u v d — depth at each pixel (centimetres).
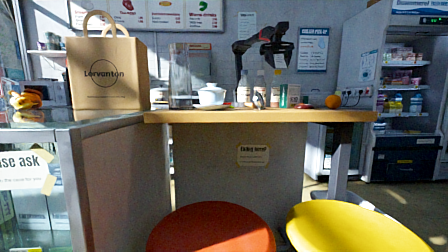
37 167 28.7
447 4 182.0
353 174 210.5
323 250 39.1
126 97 68.5
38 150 28.2
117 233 41.3
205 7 232.6
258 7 237.4
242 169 94.8
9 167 28.5
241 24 239.6
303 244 41.8
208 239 42.3
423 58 218.6
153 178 68.0
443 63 200.0
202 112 52.3
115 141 40.9
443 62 200.0
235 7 236.0
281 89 75.0
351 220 48.9
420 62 210.5
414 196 183.6
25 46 226.9
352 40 226.1
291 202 99.3
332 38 248.3
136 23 231.6
